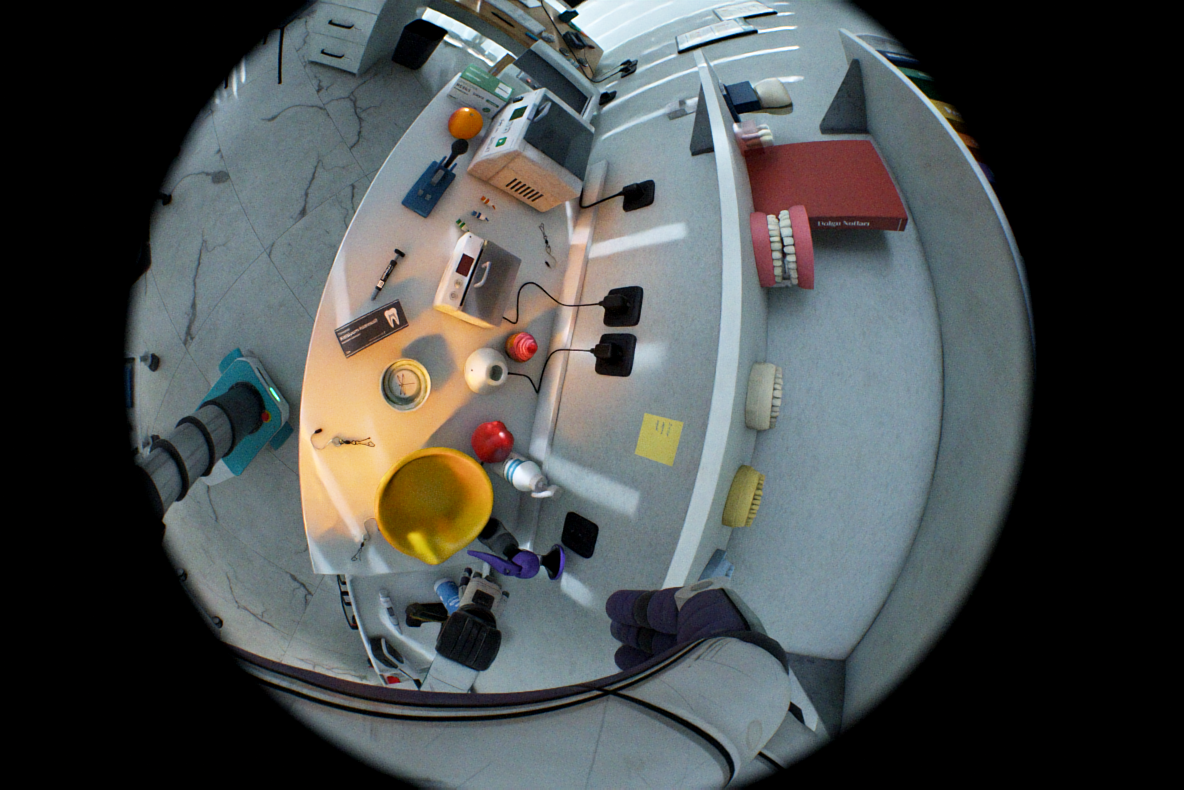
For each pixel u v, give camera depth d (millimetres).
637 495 445
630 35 855
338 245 848
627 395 506
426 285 439
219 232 347
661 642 51
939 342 148
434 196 409
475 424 532
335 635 621
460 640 192
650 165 579
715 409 190
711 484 178
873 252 233
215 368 433
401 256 391
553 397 610
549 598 512
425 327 446
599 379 559
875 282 233
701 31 490
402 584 439
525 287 600
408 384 422
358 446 360
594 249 651
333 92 527
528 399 627
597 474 512
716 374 195
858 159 175
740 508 212
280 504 640
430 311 451
